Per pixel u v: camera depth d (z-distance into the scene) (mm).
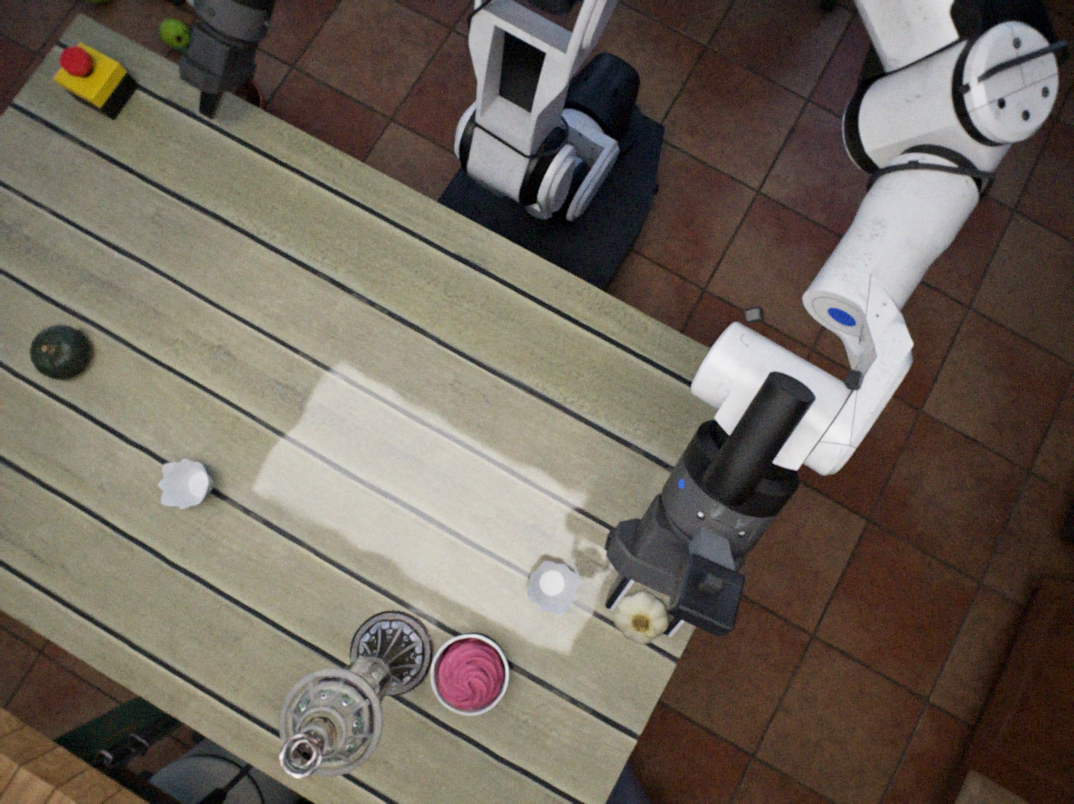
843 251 477
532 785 829
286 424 895
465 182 1576
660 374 914
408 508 880
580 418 903
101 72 912
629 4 1848
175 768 1184
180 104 964
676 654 857
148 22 1816
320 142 959
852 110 527
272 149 956
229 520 874
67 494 875
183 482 869
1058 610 1471
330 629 855
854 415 437
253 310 918
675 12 1847
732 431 451
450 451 893
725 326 1708
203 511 875
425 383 906
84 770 736
